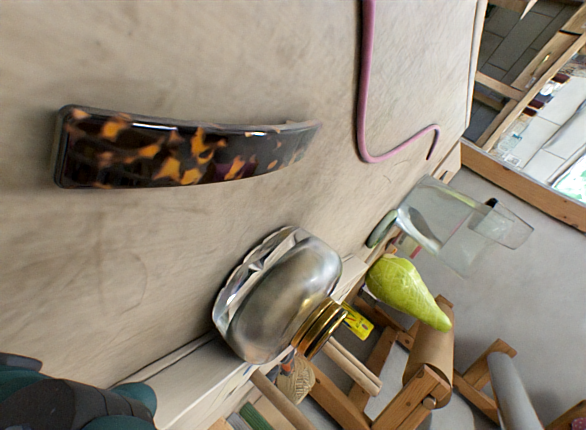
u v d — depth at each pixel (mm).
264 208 174
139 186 82
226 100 104
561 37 2646
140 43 74
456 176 1391
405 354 1407
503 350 1287
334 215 294
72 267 99
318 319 194
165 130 77
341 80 153
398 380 1216
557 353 1300
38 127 69
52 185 79
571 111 3126
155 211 111
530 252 1308
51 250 90
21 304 94
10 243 80
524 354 1336
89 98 73
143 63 77
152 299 144
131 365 168
